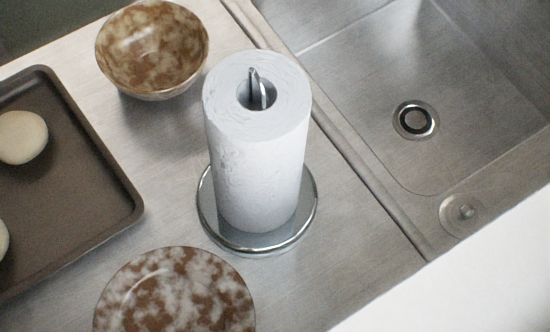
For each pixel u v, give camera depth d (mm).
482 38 1391
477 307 637
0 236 903
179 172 984
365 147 1008
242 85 720
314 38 1397
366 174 987
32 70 1026
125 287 895
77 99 1032
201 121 1020
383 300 638
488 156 1311
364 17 1443
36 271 914
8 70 1051
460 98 1365
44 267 916
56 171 977
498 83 1382
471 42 1422
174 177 980
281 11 1258
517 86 1372
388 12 1452
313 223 955
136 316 890
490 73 1391
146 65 1053
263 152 706
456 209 960
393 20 1443
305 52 1404
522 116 1350
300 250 937
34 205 955
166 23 1055
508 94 1371
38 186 967
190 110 1028
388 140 1321
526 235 668
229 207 868
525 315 634
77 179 973
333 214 961
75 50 1069
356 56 1403
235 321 879
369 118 1341
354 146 1008
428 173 1293
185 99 1036
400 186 982
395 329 626
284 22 1291
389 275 925
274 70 721
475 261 656
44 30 2174
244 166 738
